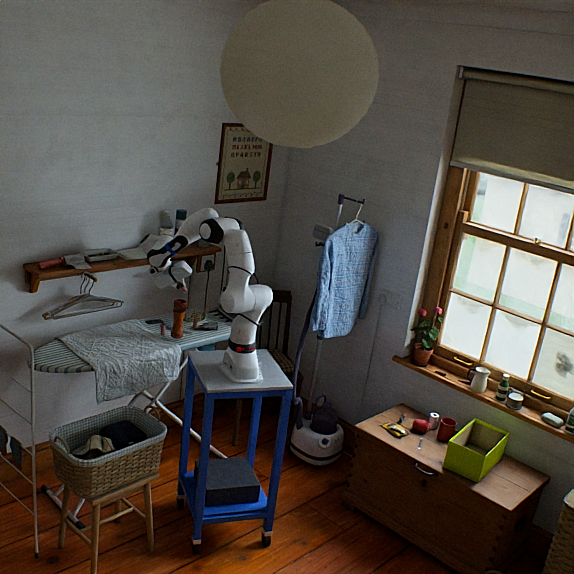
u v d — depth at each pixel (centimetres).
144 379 313.7
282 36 128.4
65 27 292.3
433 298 372.1
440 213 361.5
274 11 131.5
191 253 365.1
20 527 310.8
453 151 347.3
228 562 308.9
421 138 352.1
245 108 137.2
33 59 286.7
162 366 318.4
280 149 412.7
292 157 418.1
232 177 391.2
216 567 304.7
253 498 319.1
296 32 128.4
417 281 367.3
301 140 140.4
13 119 289.2
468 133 339.7
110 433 289.1
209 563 306.6
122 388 307.9
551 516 327.7
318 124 135.7
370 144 375.7
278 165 415.7
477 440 337.2
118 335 328.2
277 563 312.4
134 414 308.4
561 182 309.3
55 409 353.0
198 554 311.6
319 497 366.5
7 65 279.3
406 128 357.7
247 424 431.8
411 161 358.6
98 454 278.7
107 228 342.4
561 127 305.4
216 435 414.6
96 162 326.0
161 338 330.9
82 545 306.0
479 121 334.4
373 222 381.9
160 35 328.4
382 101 365.8
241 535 328.6
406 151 359.8
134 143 338.0
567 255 316.6
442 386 364.4
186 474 335.1
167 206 365.3
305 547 325.7
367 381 401.0
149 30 323.1
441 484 314.8
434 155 348.2
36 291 319.5
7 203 299.6
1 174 293.2
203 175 376.4
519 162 322.7
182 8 332.1
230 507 314.4
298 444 394.3
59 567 290.1
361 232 363.6
